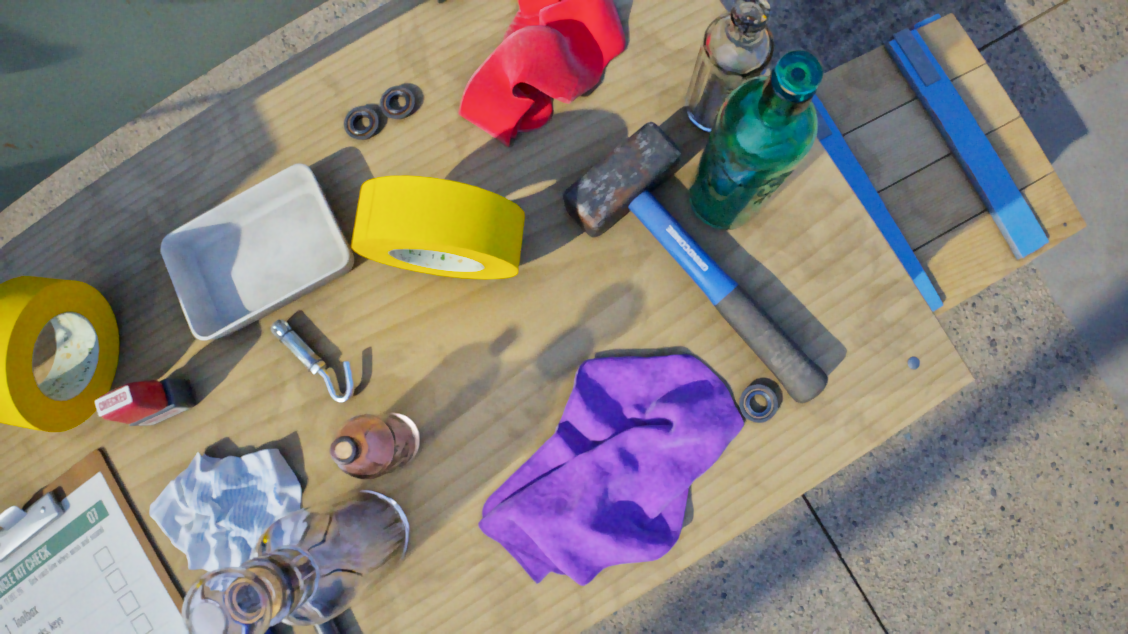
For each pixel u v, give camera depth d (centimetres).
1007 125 101.5
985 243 98.8
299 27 148.7
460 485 56.6
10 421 47.9
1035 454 135.1
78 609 54.5
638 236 59.6
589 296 58.8
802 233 59.6
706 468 55.9
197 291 58.0
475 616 55.1
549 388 57.7
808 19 148.7
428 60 62.0
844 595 131.4
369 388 57.7
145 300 58.8
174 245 57.2
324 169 60.5
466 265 55.9
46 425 49.5
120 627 54.3
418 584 55.5
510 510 53.9
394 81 61.7
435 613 55.1
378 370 57.9
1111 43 148.6
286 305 58.8
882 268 59.1
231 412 57.4
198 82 147.0
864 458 135.2
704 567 132.3
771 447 57.0
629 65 61.8
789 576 132.0
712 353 58.1
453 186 46.7
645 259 59.3
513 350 58.2
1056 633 129.8
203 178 60.4
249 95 61.6
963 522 133.3
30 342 47.2
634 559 53.9
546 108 60.9
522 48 56.3
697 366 57.4
